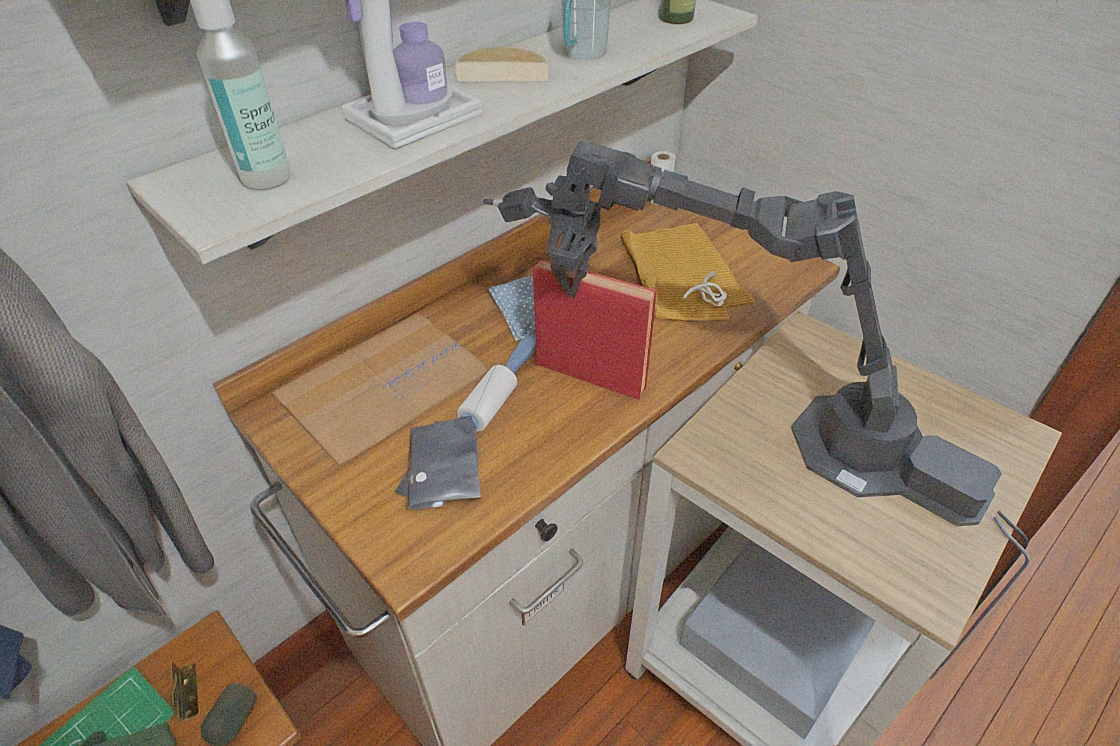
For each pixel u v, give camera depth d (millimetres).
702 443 1185
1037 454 1164
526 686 1515
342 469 1098
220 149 964
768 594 1609
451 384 1220
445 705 1272
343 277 1223
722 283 1415
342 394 1205
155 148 914
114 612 1247
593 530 1337
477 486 1048
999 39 1132
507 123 1020
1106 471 2156
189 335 1079
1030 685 1712
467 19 1136
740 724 1522
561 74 1129
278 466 1103
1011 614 1838
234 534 1351
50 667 1211
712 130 1621
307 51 986
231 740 1192
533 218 1475
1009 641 1788
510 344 1295
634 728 1649
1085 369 1263
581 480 1192
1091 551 1965
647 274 1414
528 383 1225
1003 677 1725
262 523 1166
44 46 784
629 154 966
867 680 1574
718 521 1901
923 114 1271
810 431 1190
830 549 1043
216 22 763
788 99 1447
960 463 1084
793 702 1444
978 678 1724
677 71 1569
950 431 1200
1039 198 1202
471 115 1017
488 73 1100
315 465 1104
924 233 1377
